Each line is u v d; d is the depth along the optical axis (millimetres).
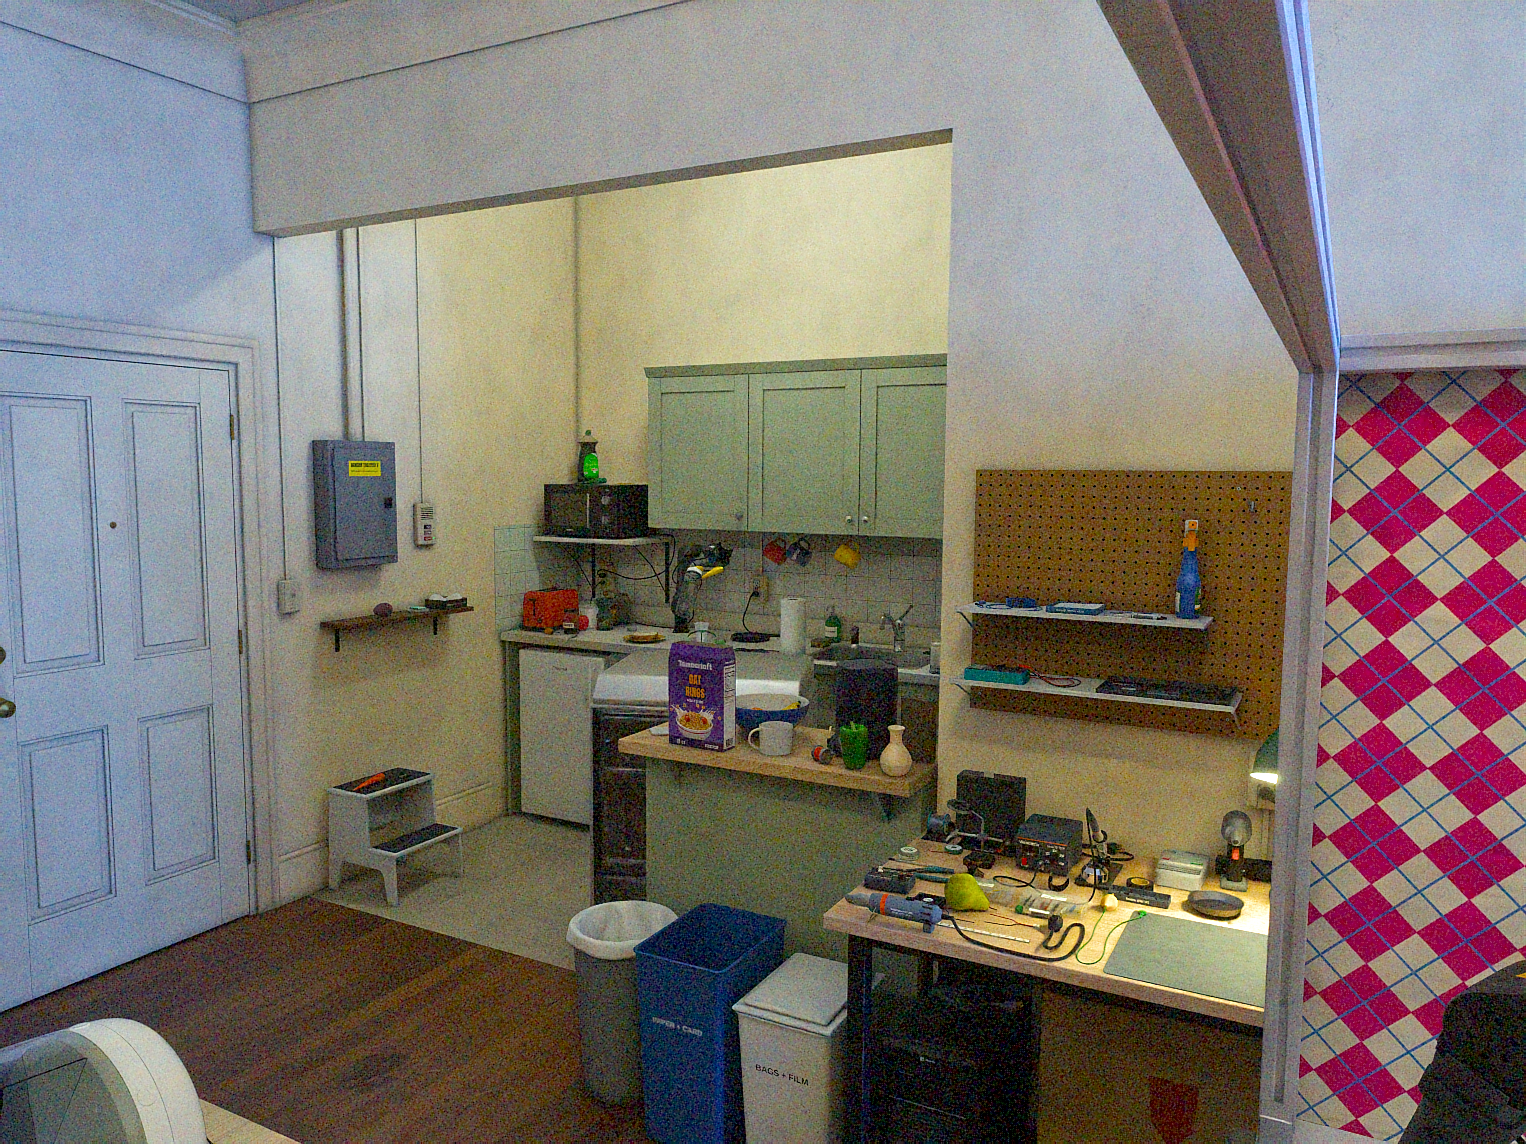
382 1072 3092
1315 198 480
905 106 2800
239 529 4037
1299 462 1243
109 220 3563
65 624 3514
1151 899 2325
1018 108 2665
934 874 2504
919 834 2880
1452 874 1239
